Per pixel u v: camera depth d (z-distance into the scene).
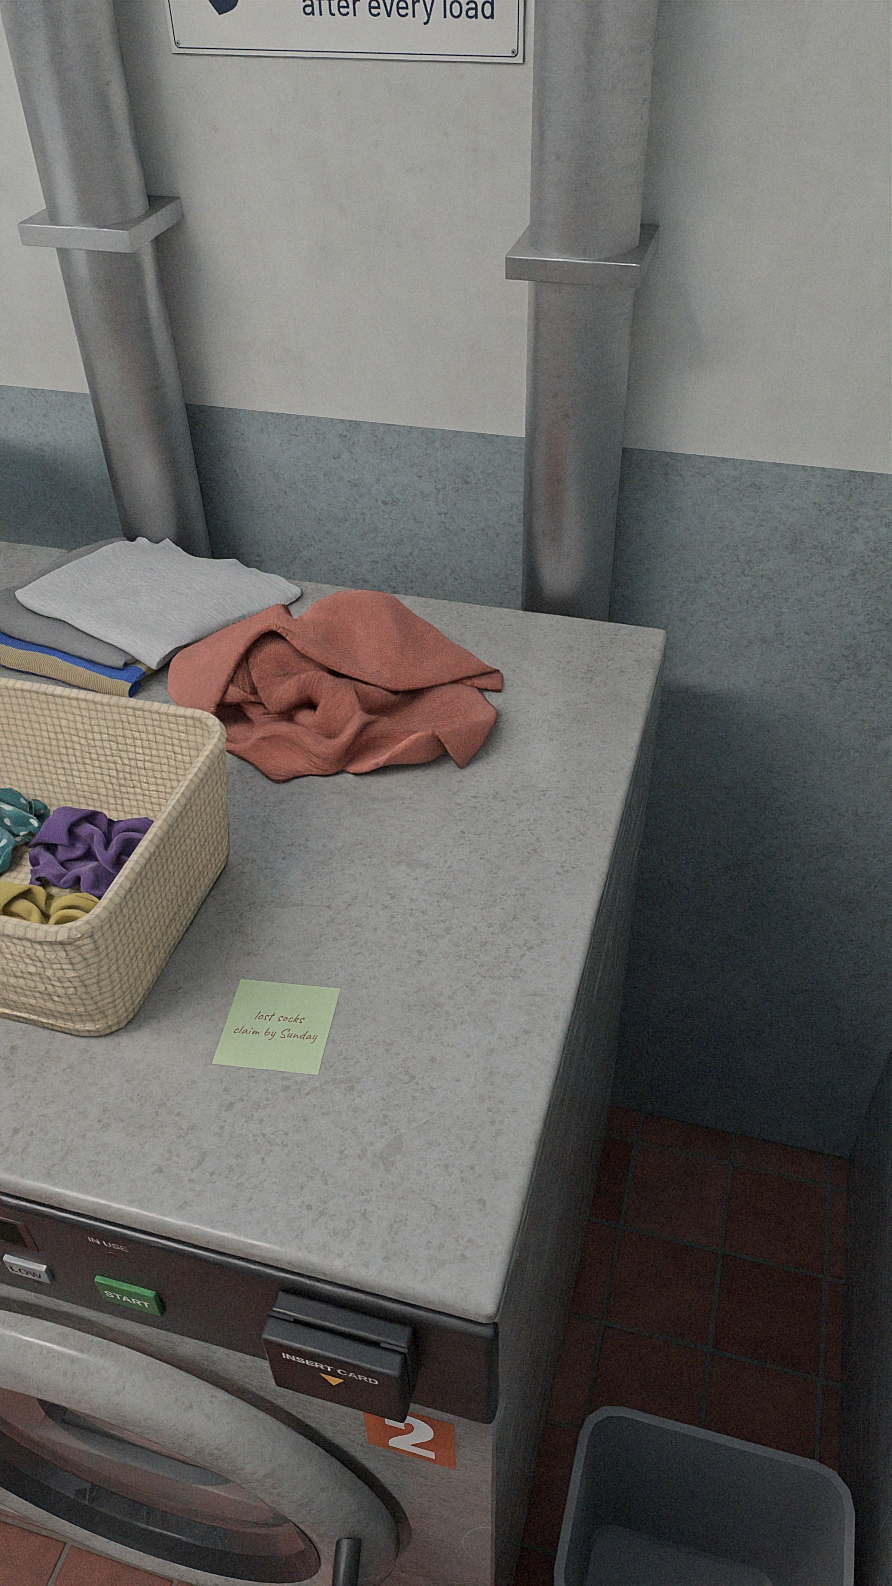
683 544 1.284
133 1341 0.919
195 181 1.170
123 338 1.191
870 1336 1.526
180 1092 0.800
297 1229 0.724
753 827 1.522
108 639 1.146
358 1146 0.766
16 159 1.206
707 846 1.566
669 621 1.353
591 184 0.972
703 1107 1.950
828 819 1.479
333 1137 0.771
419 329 1.207
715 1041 1.829
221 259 1.216
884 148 0.991
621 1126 1.988
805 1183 1.902
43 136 1.071
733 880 1.593
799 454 1.183
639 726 1.088
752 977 1.710
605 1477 1.449
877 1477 1.357
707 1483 1.393
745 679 1.377
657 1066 1.911
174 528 1.341
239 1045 0.827
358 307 1.210
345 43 1.049
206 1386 0.885
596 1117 1.446
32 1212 0.766
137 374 1.217
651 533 1.286
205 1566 1.160
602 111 0.936
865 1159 1.776
